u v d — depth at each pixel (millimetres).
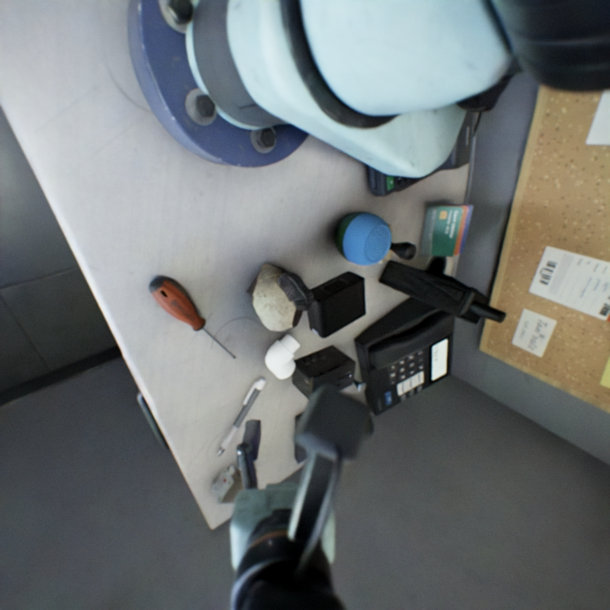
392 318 576
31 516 616
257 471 522
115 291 317
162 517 589
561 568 466
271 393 499
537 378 638
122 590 500
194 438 445
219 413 454
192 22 231
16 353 922
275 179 369
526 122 503
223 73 217
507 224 581
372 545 517
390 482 601
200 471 475
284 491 180
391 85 146
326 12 129
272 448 553
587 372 548
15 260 844
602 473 573
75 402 876
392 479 606
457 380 801
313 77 157
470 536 513
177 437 427
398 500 572
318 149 386
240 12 147
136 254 315
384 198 481
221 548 536
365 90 151
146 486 645
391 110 164
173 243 331
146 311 342
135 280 323
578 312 526
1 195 783
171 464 682
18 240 832
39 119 241
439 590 460
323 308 439
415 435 681
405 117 203
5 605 495
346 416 127
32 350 942
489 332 677
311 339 505
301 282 372
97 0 235
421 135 217
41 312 920
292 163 374
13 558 555
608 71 101
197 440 449
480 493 567
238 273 388
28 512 624
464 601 447
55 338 965
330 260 465
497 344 671
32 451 749
